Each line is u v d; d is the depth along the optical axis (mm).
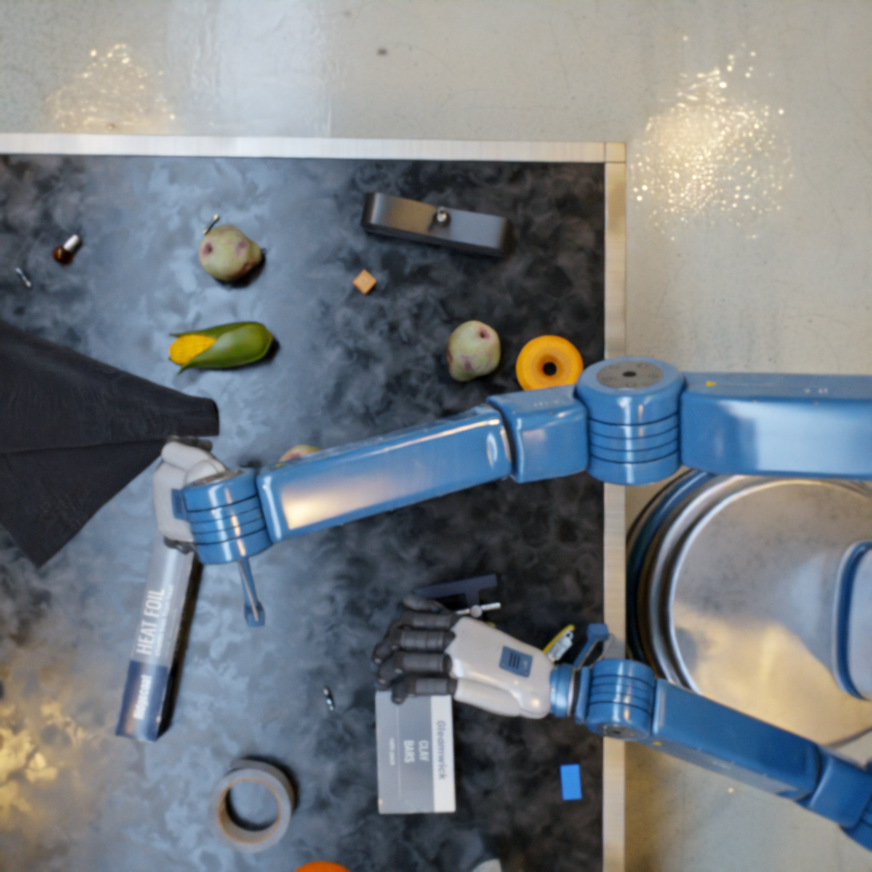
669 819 2354
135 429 1566
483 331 1537
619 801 1550
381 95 2449
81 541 1566
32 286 1589
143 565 1565
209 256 1528
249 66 2450
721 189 2442
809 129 2452
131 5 2457
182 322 1587
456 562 1569
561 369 1558
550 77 2455
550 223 1601
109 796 1544
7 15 2453
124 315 1587
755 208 2440
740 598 2105
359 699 1555
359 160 1605
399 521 1572
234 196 1600
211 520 1076
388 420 1581
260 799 1545
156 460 1574
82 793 1544
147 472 1573
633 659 2256
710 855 2350
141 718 1497
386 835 1544
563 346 1555
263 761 1549
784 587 2107
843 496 2119
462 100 2449
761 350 2420
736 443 1132
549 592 1567
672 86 2456
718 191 2441
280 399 1581
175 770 1547
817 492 2119
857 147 2451
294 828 1543
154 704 1499
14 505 1564
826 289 2430
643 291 2426
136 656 1503
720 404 1124
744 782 1445
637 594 2229
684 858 2349
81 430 1566
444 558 1569
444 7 2463
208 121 2441
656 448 1157
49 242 1593
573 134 2447
